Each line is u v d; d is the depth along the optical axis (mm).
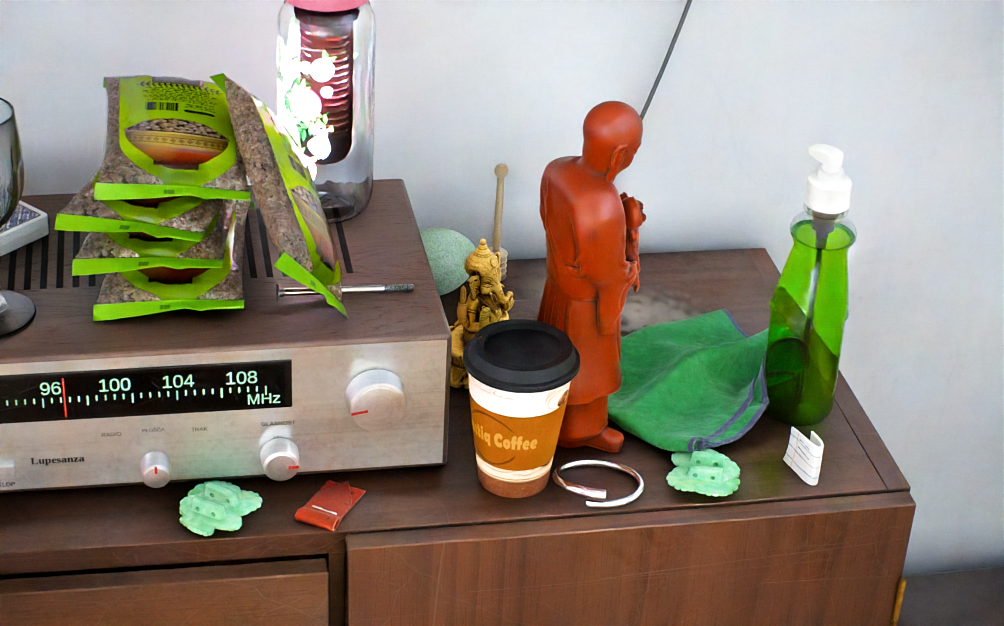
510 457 1385
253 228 1486
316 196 1377
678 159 1718
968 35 1707
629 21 1639
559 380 1351
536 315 1639
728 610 1449
